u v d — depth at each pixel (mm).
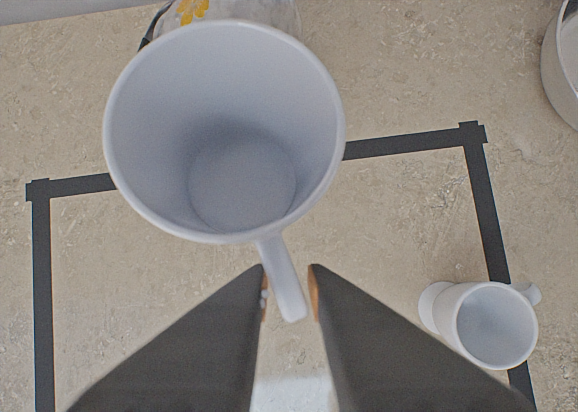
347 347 75
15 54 515
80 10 749
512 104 472
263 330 445
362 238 455
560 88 418
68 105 499
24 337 456
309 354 438
